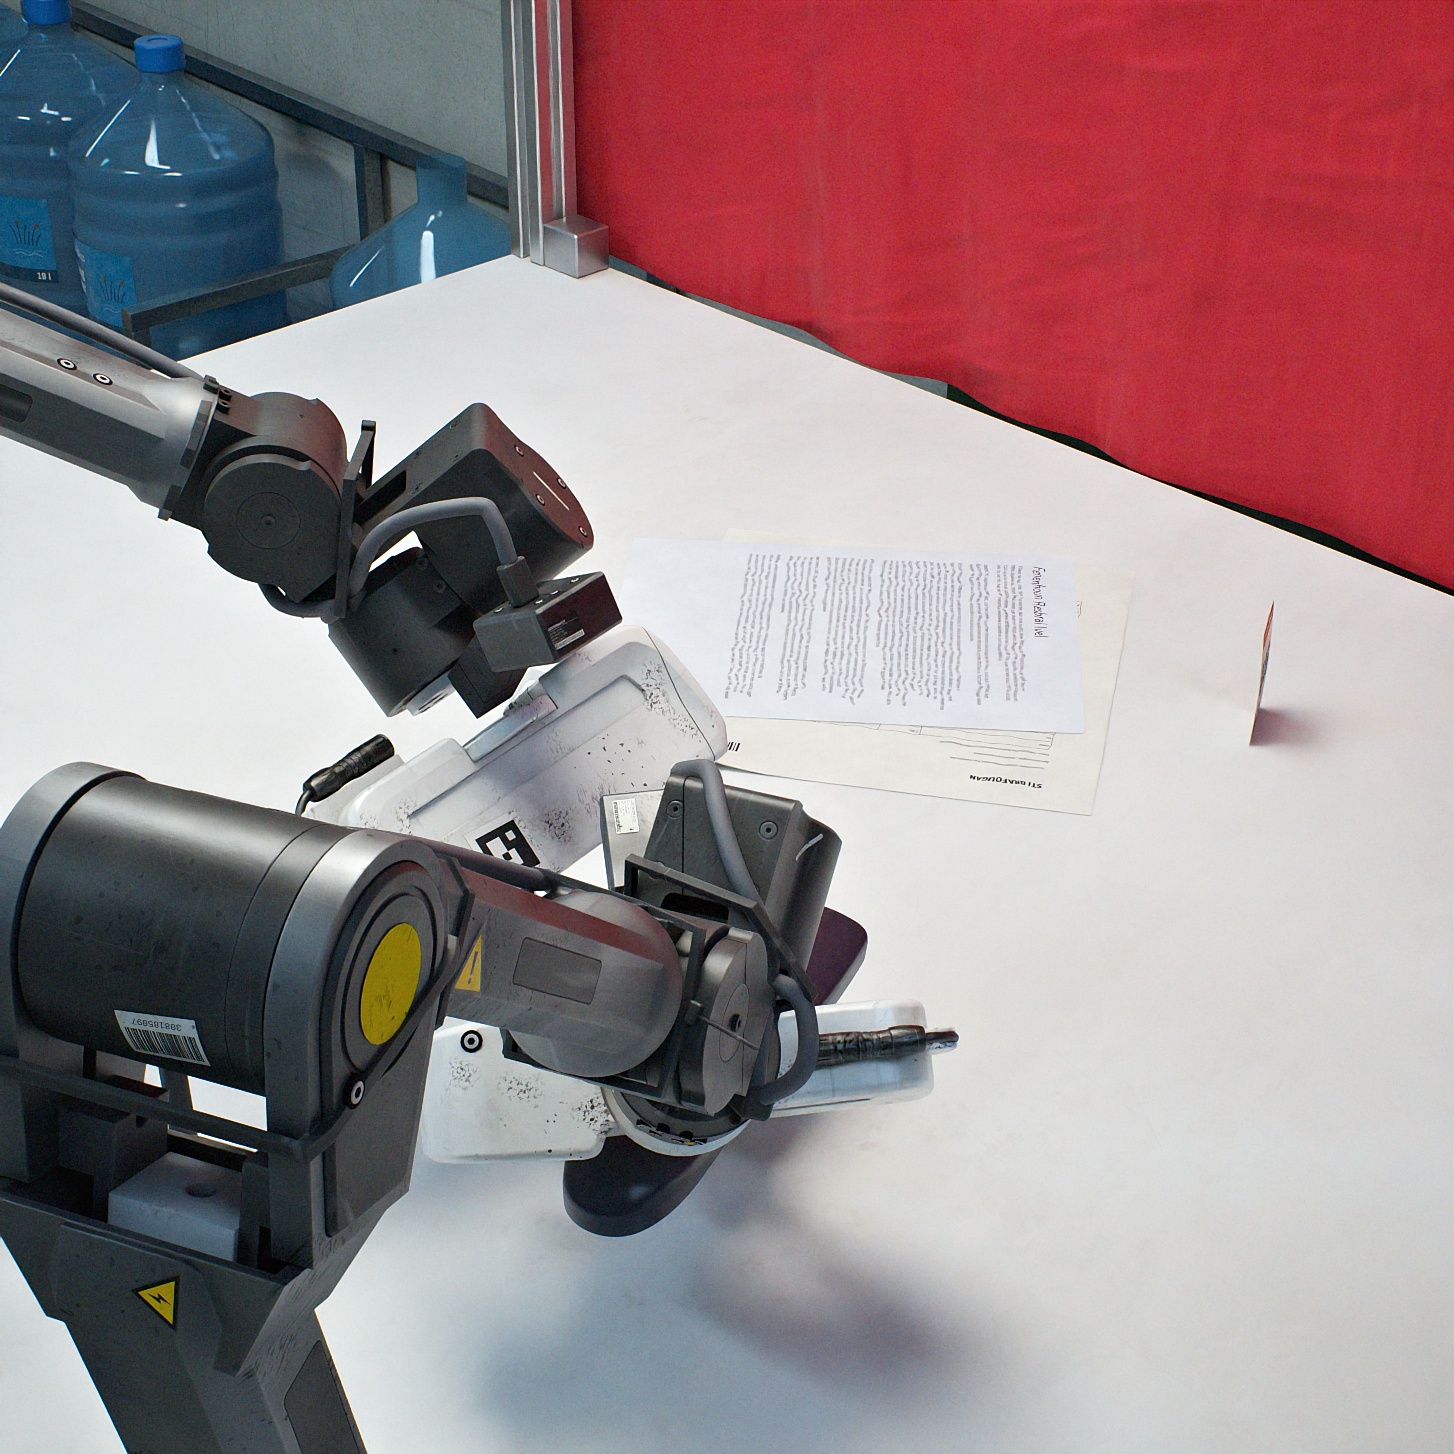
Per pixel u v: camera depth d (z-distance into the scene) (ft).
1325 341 5.119
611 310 6.331
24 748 4.513
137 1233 1.739
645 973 2.400
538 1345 3.263
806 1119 3.653
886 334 5.966
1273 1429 3.149
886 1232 3.451
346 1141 1.707
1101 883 4.176
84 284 10.620
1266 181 5.067
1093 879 4.186
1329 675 4.778
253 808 1.751
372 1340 3.268
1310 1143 3.617
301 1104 1.659
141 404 3.271
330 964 1.645
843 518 5.334
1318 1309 3.330
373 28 10.356
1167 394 5.411
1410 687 4.741
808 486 5.467
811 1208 3.491
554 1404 3.175
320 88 10.820
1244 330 5.234
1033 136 5.438
